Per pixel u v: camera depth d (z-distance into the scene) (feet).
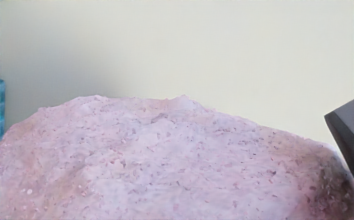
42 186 0.262
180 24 0.590
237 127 0.309
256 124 0.322
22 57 0.603
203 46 0.598
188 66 0.606
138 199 0.242
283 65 0.604
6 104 0.622
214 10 0.585
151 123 0.297
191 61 0.604
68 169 0.264
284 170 0.269
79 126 0.304
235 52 0.600
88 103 0.332
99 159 0.263
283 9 0.584
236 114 0.624
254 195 0.245
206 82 0.612
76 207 0.242
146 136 0.276
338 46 0.597
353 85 0.611
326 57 0.601
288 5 0.582
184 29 0.592
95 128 0.293
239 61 0.603
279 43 0.596
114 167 0.258
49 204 0.250
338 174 0.295
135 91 0.616
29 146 0.297
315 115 0.624
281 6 0.583
